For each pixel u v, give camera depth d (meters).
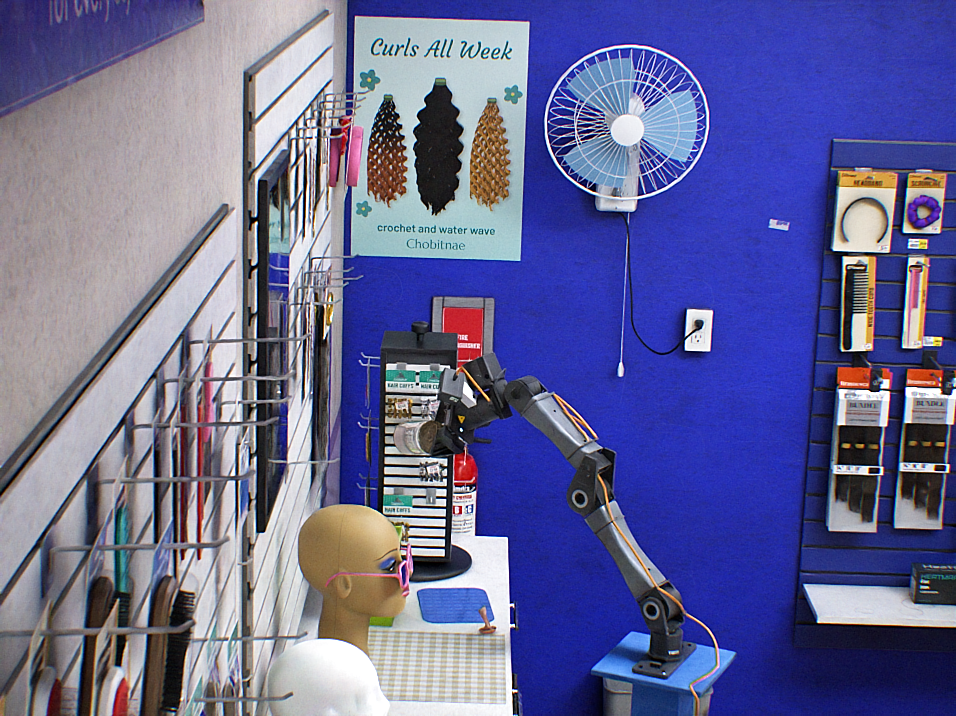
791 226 5.193
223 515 2.709
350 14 5.069
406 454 4.188
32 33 1.478
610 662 3.852
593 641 5.489
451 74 5.102
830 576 5.414
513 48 5.084
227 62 2.736
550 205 5.186
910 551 5.396
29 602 1.525
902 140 5.133
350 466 5.371
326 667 3.225
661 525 5.403
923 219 5.120
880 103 5.110
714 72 5.095
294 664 3.233
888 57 5.080
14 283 1.520
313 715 3.223
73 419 1.670
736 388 5.304
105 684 1.390
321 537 3.433
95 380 1.780
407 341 4.338
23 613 1.505
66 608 1.666
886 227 5.089
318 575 3.447
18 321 1.537
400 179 5.171
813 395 5.293
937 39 5.068
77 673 1.723
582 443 3.874
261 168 3.037
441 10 5.064
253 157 2.953
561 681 5.520
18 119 1.515
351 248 5.219
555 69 5.098
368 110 5.128
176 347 2.236
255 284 3.007
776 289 5.235
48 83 1.538
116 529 1.736
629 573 3.848
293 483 3.763
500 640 4.032
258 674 3.238
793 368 5.288
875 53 5.078
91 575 1.560
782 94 5.107
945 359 5.258
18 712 1.499
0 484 1.463
